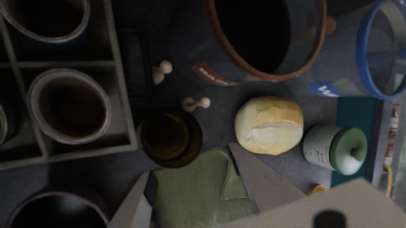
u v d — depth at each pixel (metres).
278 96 0.436
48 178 0.288
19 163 0.242
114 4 0.257
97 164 0.317
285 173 0.515
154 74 0.288
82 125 0.280
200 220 0.433
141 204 0.121
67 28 0.235
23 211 0.221
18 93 0.235
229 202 0.457
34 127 0.229
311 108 0.487
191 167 0.393
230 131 0.412
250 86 0.399
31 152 0.262
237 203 0.468
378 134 0.629
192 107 0.339
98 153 0.287
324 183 0.593
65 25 0.232
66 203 0.283
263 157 0.469
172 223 0.406
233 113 0.402
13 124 0.211
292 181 0.534
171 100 0.340
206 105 0.275
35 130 0.231
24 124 0.249
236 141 0.425
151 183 0.141
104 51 0.266
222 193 0.437
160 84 0.324
